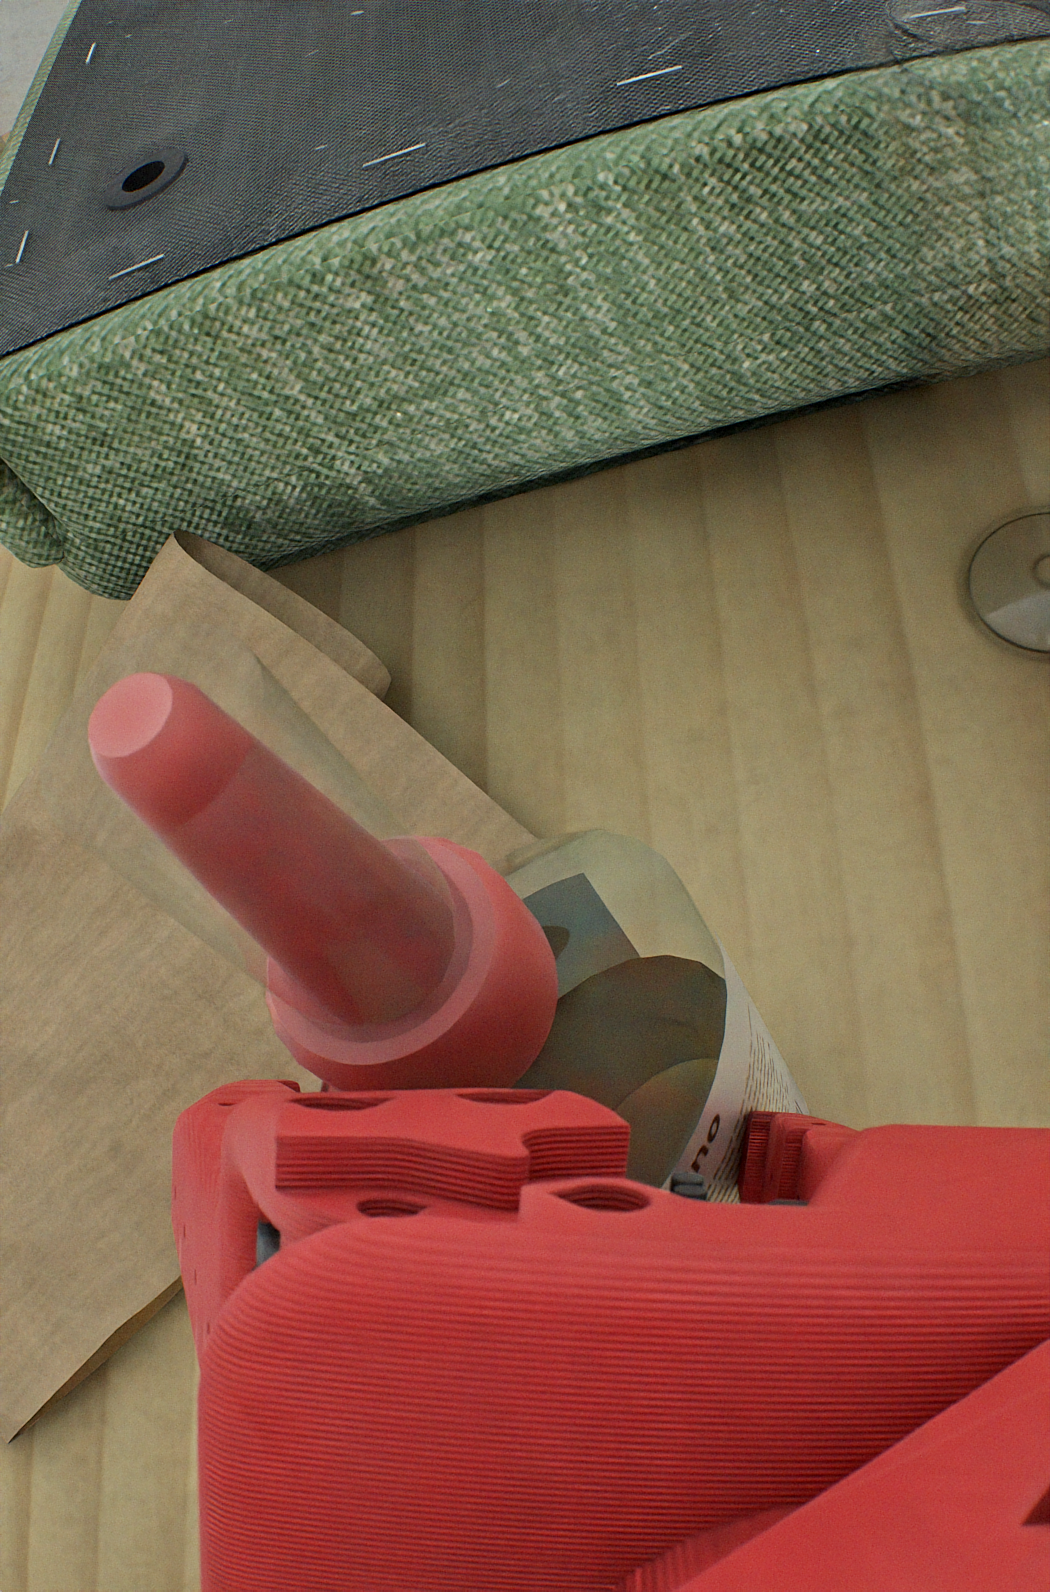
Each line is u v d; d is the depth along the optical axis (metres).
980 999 0.202
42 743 0.303
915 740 0.227
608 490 0.278
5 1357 0.222
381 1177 0.071
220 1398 0.058
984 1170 0.069
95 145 0.263
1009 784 0.217
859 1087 0.203
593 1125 0.075
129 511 0.256
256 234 0.219
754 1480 0.056
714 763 0.239
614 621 0.261
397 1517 0.057
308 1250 0.059
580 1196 0.065
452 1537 0.057
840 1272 0.057
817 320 0.224
